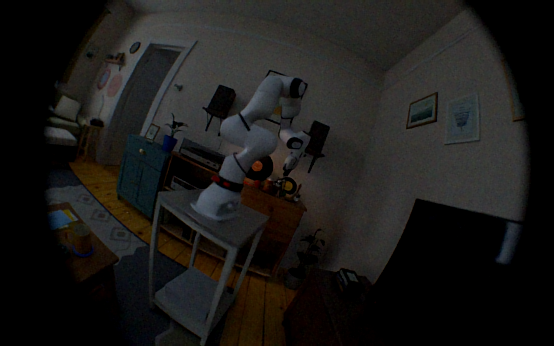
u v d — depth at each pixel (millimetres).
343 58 1772
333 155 1753
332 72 1758
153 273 506
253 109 654
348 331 393
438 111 812
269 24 1703
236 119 650
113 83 1503
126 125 1846
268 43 1703
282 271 1610
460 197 517
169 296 553
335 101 1758
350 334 376
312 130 1521
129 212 1188
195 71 1637
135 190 1218
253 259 1476
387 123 1503
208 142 1656
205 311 538
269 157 1604
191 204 561
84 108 1435
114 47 1477
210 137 1657
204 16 1630
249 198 1275
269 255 1670
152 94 2170
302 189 1727
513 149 258
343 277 746
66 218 277
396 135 1292
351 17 1229
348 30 1437
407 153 1077
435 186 716
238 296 992
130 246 828
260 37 1683
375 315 454
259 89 672
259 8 1483
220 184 627
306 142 1119
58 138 626
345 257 1315
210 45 1647
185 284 646
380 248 966
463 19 466
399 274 498
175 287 585
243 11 1578
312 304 651
